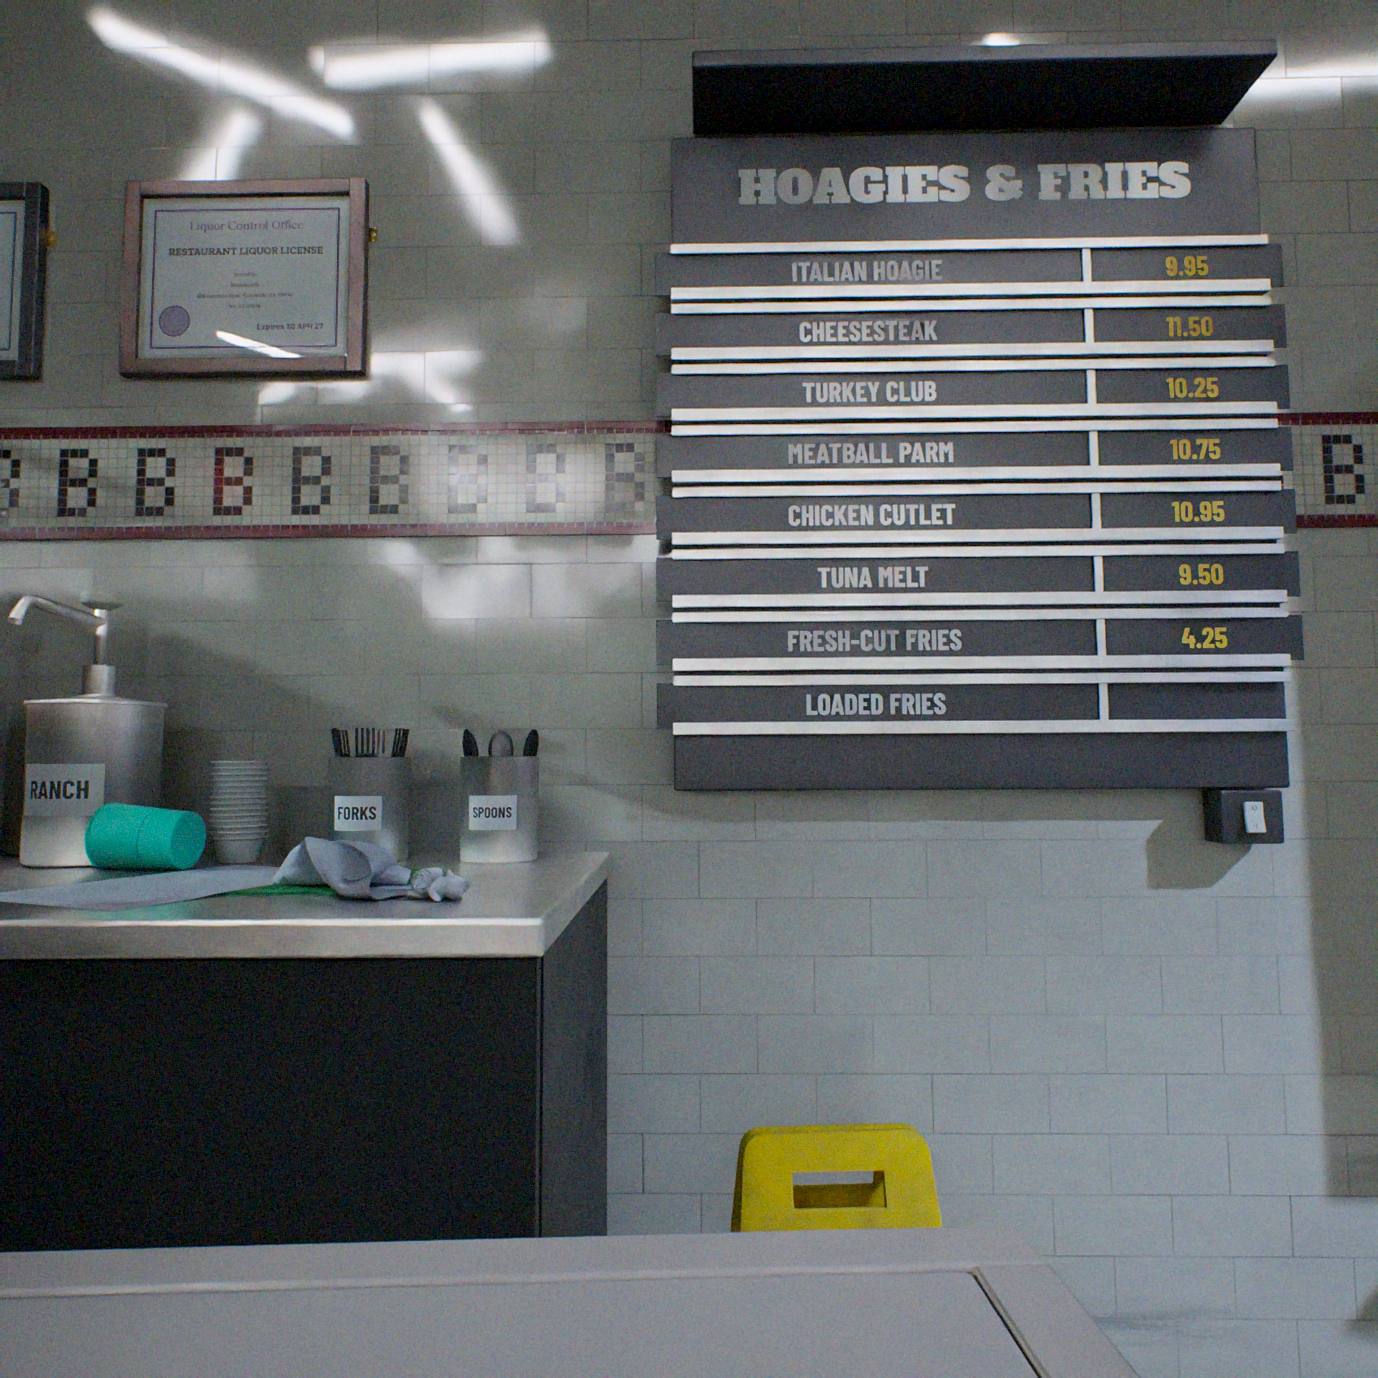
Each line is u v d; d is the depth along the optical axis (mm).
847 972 1279
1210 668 1264
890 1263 189
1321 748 1291
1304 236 1346
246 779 1158
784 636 1271
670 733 1308
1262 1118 1256
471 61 1388
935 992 1275
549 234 1366
